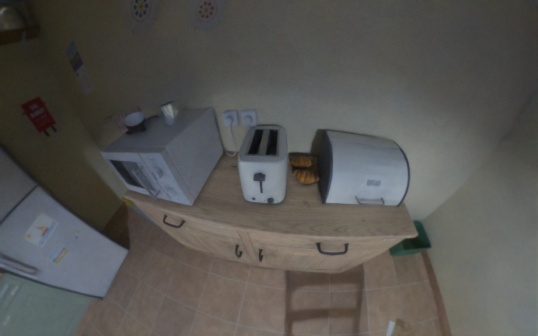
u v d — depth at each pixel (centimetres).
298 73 47.6
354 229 41.2
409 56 29.7
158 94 61.9
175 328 64.7
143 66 50.9
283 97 55.7
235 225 46.7
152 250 112.4
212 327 68.7
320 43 37.9
